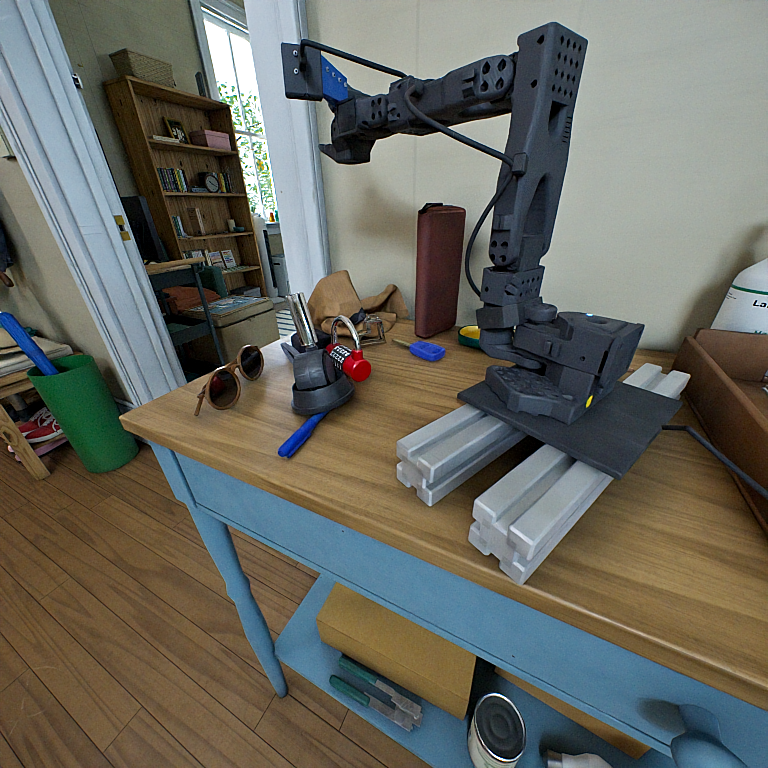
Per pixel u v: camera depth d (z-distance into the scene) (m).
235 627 0.886
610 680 0.218
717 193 0.405
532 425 0.254
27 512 1.244
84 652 0.843
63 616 0.920
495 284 0.280
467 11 0.432
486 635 0.259
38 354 1.251
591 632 0.185
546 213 0.270
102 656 0.835
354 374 0.405
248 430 0.335
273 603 0.938
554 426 0.253
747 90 0.361
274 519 0.337
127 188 2.644
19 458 1.345
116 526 1.179
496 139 0.478
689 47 0.365
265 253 3.658
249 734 0.705
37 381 1.197
